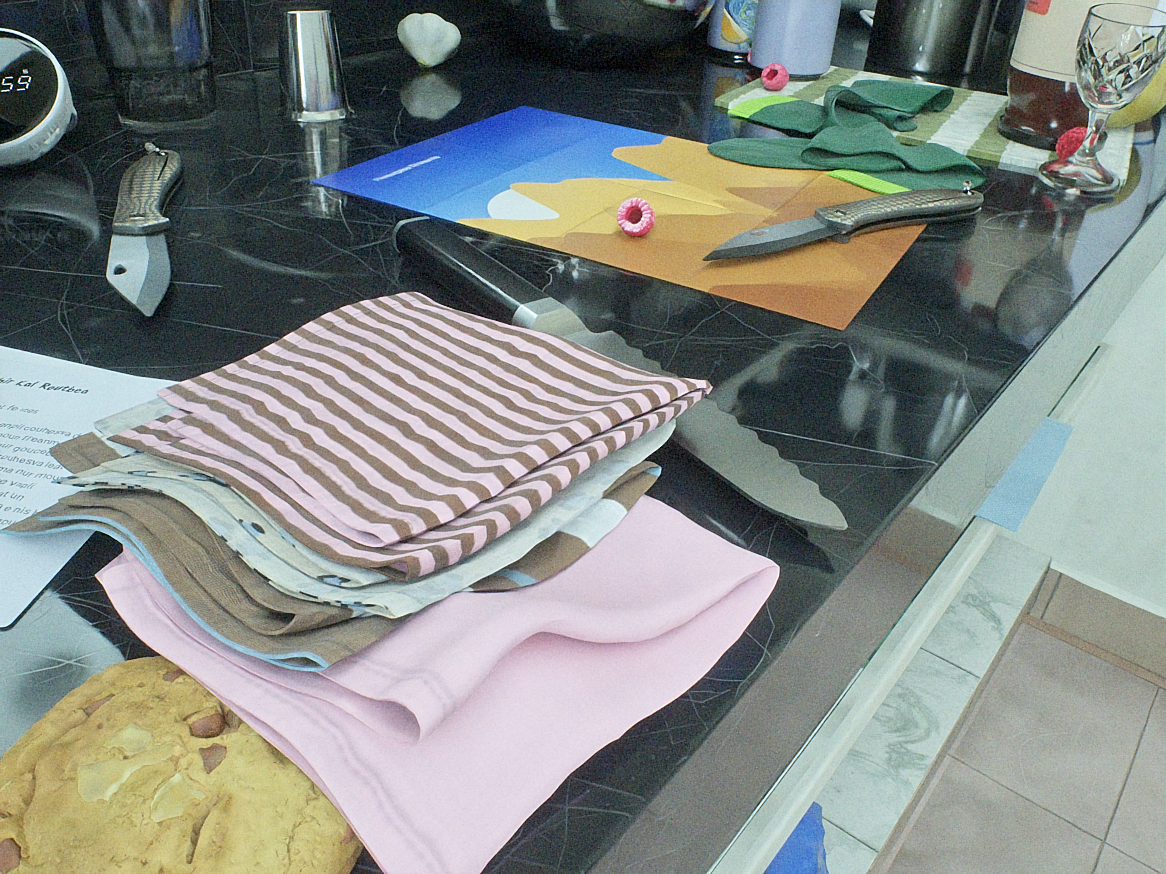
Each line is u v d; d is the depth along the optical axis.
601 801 0.196
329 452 0.267
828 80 0.769
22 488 0.271
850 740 0.649
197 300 0.381
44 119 0.489
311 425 0.282
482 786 0.187
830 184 0.549
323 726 0.182
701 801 0.239
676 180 0.539
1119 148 0.646
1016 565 1.307
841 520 0.267
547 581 0.243
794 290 0.419
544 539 0.254
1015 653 1.314
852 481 0.299
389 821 0.176
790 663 0.249
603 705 0.204
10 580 0.239
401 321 0.350
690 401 0.290
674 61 0.817
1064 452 1.257
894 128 0.642
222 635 0.202
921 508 0.313
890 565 0.318
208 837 0.164
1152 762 1.165
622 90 0.717
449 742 0.189
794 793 0.594
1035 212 0.531
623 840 0.194
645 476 0.280
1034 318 0.410
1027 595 1.255
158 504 0.232
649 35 0.731
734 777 0.258
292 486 0.248
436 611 0.205
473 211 0.480
